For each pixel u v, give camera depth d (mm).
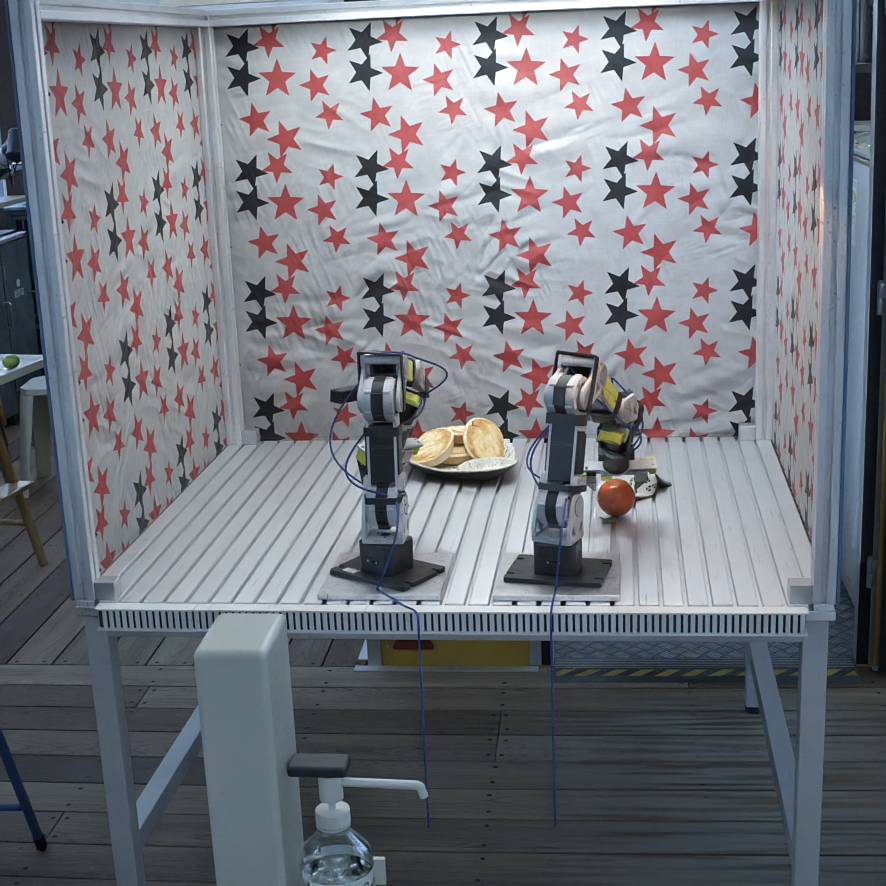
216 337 3593
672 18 3305
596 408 2736
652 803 3269
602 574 2600
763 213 3358
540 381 3573
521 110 3404
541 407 3590
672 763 3450
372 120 3453
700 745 3532
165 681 4041
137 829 2808
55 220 2467
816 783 2567
